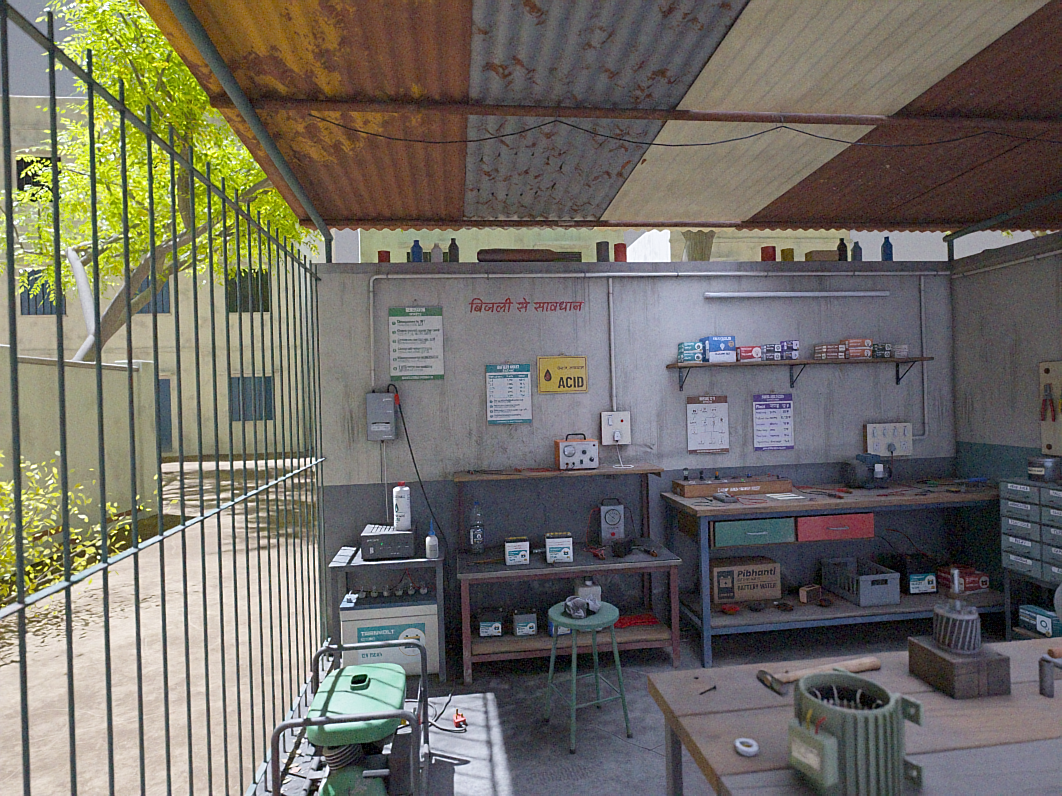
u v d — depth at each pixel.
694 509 3.152
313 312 3.459
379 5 1.739
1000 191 3.410
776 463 3.797
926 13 1.870
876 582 3.759
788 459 3.807
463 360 3.562
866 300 3.873
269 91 2.168
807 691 1.061
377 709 2.032
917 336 3.916
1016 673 1.368
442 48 1.964
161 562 1.524
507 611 3.589
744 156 2.854
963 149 2.848
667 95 2.312
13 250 1.032
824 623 3.238
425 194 3.131
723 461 3.755
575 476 3.641
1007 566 3.223
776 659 3.241
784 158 2.860
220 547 1.898
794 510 3.184
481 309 3.573
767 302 3.792
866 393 3.872
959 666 1.263
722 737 1.152
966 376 3.847
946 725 1.169
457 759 2.434
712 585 3.496
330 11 1.762
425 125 2.453
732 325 3.764
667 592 3.709
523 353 3.605
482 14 1.801
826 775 0.937
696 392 3.734
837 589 3.550
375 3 1.729
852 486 3.603
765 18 1.876
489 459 3.579
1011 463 3.554
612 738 2.549
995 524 3.671
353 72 2.078
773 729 1.173
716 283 3.752
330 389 3.469
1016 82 2.307
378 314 3.503
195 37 1.707
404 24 1.823
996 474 3.654
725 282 3.759
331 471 3.469
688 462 3.727
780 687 1.303
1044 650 1.479
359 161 2.749
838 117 2.433
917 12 1.877
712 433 3.738
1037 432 3.390
